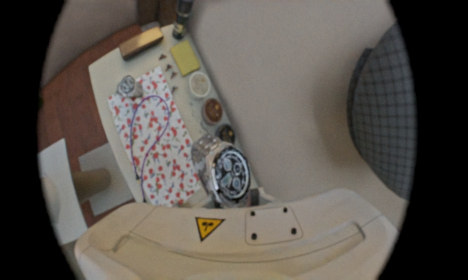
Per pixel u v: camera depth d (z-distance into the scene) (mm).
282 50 238
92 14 559
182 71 418
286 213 71
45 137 438
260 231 62
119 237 51
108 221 55
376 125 91
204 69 478
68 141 611
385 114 76
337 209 58
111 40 902
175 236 61
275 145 368
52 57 399
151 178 336
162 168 358
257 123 391
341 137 203
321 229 50
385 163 85
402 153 59
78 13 433
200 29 403
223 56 380
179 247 54
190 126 425
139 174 319
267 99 325
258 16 241
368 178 167
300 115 267
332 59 168
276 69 269
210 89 480
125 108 318
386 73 63
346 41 136
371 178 161
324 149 245
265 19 233
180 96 419
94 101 796
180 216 79
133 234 57
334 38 150
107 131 284
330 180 254
